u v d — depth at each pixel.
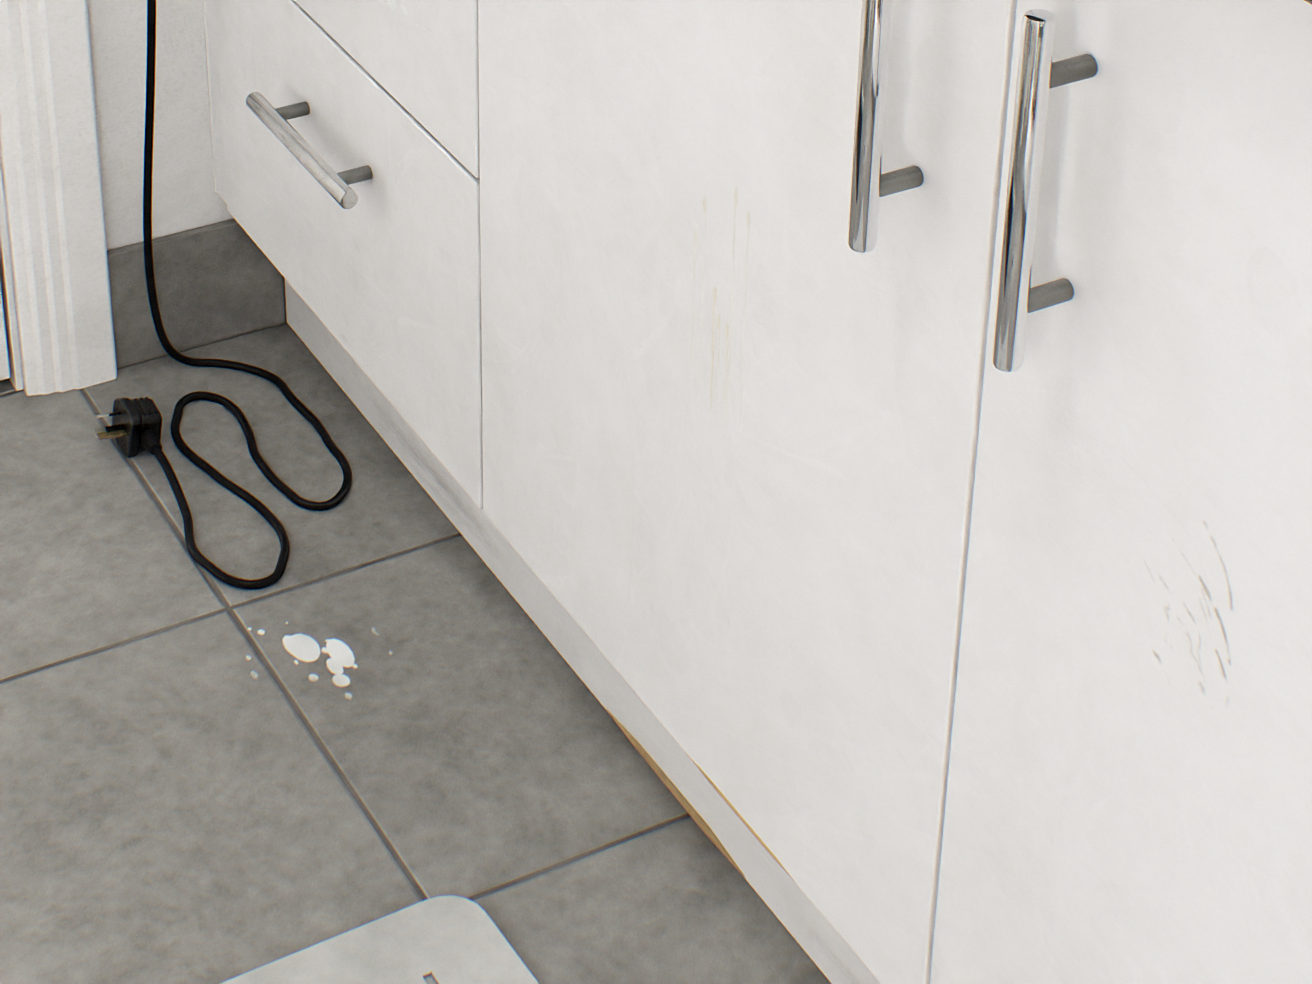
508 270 1.516
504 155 1.487
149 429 1.878
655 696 1.462
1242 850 1.016
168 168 1.943
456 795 1.589
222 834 1.559
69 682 1.675
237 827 1.564
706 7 1.247
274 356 2.000
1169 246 0.977
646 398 1.392
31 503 1.838
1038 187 1.001
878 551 1.212
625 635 1.480
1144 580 1.035
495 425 1.582
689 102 1.282
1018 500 1.101
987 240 1.081
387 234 1.672
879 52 1.071
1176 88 0.954
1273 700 0.979
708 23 1.248
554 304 1.470
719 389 1.317
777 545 1.298
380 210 1.674
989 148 1.066
